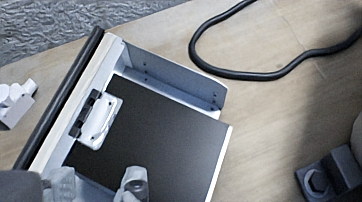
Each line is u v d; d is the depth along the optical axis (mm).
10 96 275
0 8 328
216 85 268
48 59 327
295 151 279
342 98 299
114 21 408
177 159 236
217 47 328
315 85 306
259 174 271
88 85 261
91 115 252
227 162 276
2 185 65
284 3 350
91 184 263
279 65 317
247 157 278
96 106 255
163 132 245
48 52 330
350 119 290
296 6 348
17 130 294
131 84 264
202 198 224
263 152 279
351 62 316
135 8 404
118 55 275
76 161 237
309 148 280
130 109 254
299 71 313
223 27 338
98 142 242
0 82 317
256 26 338
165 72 291
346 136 283
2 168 279
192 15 346
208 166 233
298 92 303
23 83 315
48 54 329
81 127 248
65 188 165
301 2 350
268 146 282
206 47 328
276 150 280
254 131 288
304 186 260
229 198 263
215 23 341
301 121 291
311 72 312
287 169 272
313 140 283
